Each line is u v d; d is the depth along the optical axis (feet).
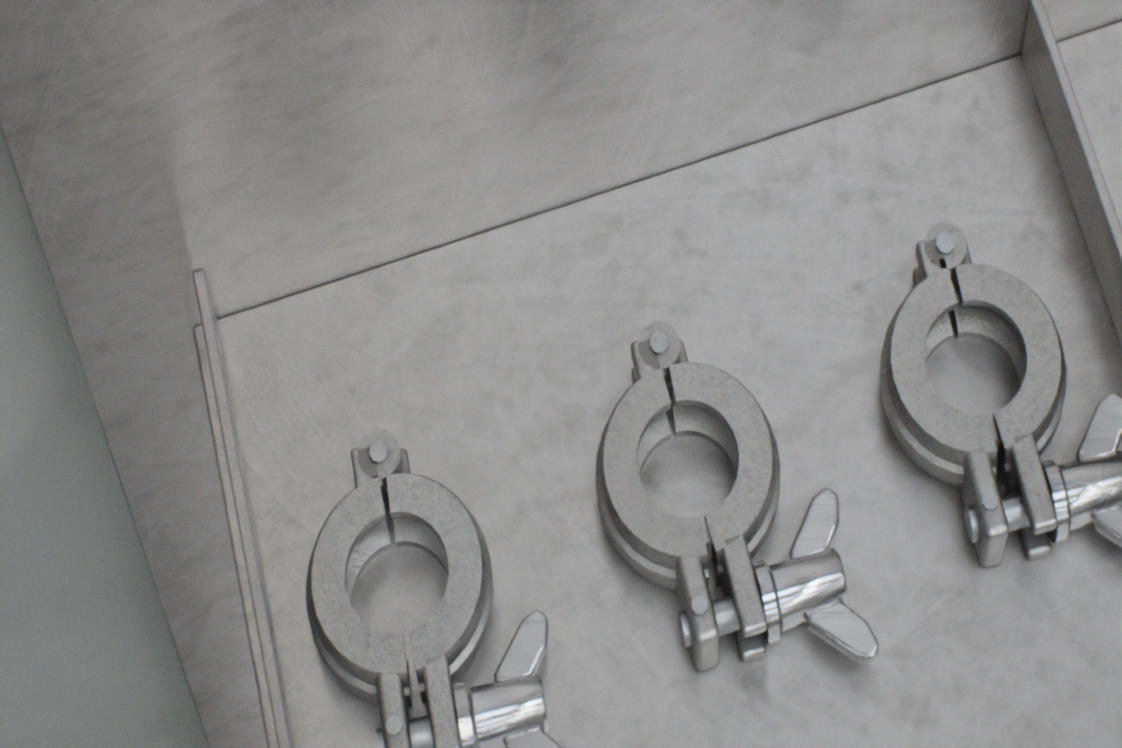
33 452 2.373
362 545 2.066
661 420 2.097
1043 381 2.052
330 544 2.024
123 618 2.643
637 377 2.077
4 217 2.110
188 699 2.813
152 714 2.814
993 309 2.086
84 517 2.480
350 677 1.997
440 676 1.977
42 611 2.585
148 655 2.715
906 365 2.063
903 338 2.072
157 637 2.693
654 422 2.096
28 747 2.785
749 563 2.002
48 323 2.234
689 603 1.992
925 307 2.082
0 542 2.469
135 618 2.650
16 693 2.691
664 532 2.015
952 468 2.045
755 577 2.000
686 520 2.019
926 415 2.045
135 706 2.789
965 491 2.048
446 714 1.965
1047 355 2.061
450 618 1.995
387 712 1.968
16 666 2.650
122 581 2.588
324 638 1.997
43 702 2.722
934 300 2.085
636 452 2.044
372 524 2.035
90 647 2.666
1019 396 2.048
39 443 2.365
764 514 2.024
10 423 2.328
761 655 2.019
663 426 2.096
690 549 2.009
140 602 2.630
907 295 2.092
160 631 2.685
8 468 2.380
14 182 2.081
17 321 2.219
